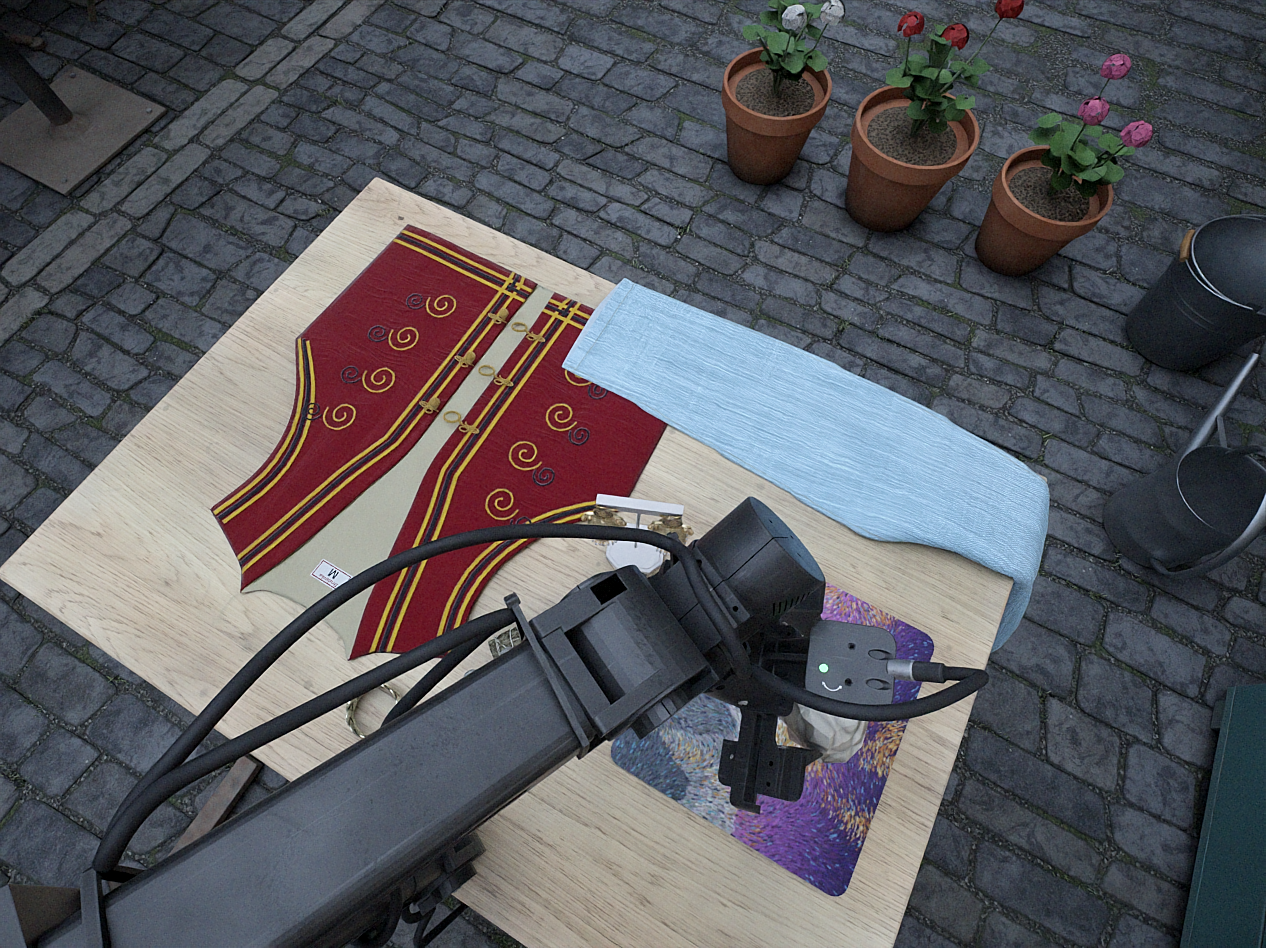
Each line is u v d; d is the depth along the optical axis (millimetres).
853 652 371
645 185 1914
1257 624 1403
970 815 1260
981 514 701
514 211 1879
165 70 2120
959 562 697
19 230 1854
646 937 566
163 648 664
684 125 2012
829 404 770
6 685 1364
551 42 2167
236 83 2094
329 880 230
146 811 220
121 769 1298
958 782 1285
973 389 1635
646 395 769
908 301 1745
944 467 733
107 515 721
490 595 685
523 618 286
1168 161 1944
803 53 1605
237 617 676
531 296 836
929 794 609
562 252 1812
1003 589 685
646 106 2043
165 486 735
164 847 1245
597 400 771
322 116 2034
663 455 748
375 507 722
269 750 626
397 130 2016
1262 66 2115
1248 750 1197
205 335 1708
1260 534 1265
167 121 2026
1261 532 1273
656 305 827
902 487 718
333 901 228
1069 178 1533
